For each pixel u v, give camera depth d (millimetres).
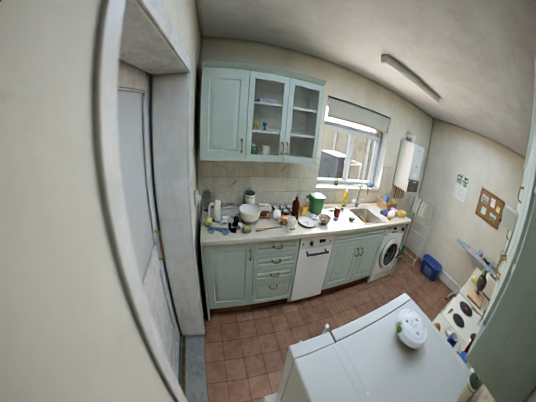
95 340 161
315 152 2005
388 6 651
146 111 1009
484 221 1864
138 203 985
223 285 1910
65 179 133
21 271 56
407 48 987
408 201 3318
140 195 1020
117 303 247
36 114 71
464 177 2271
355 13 855
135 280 315
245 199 2189
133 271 310
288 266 2070
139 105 912
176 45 591
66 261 130
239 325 2026
